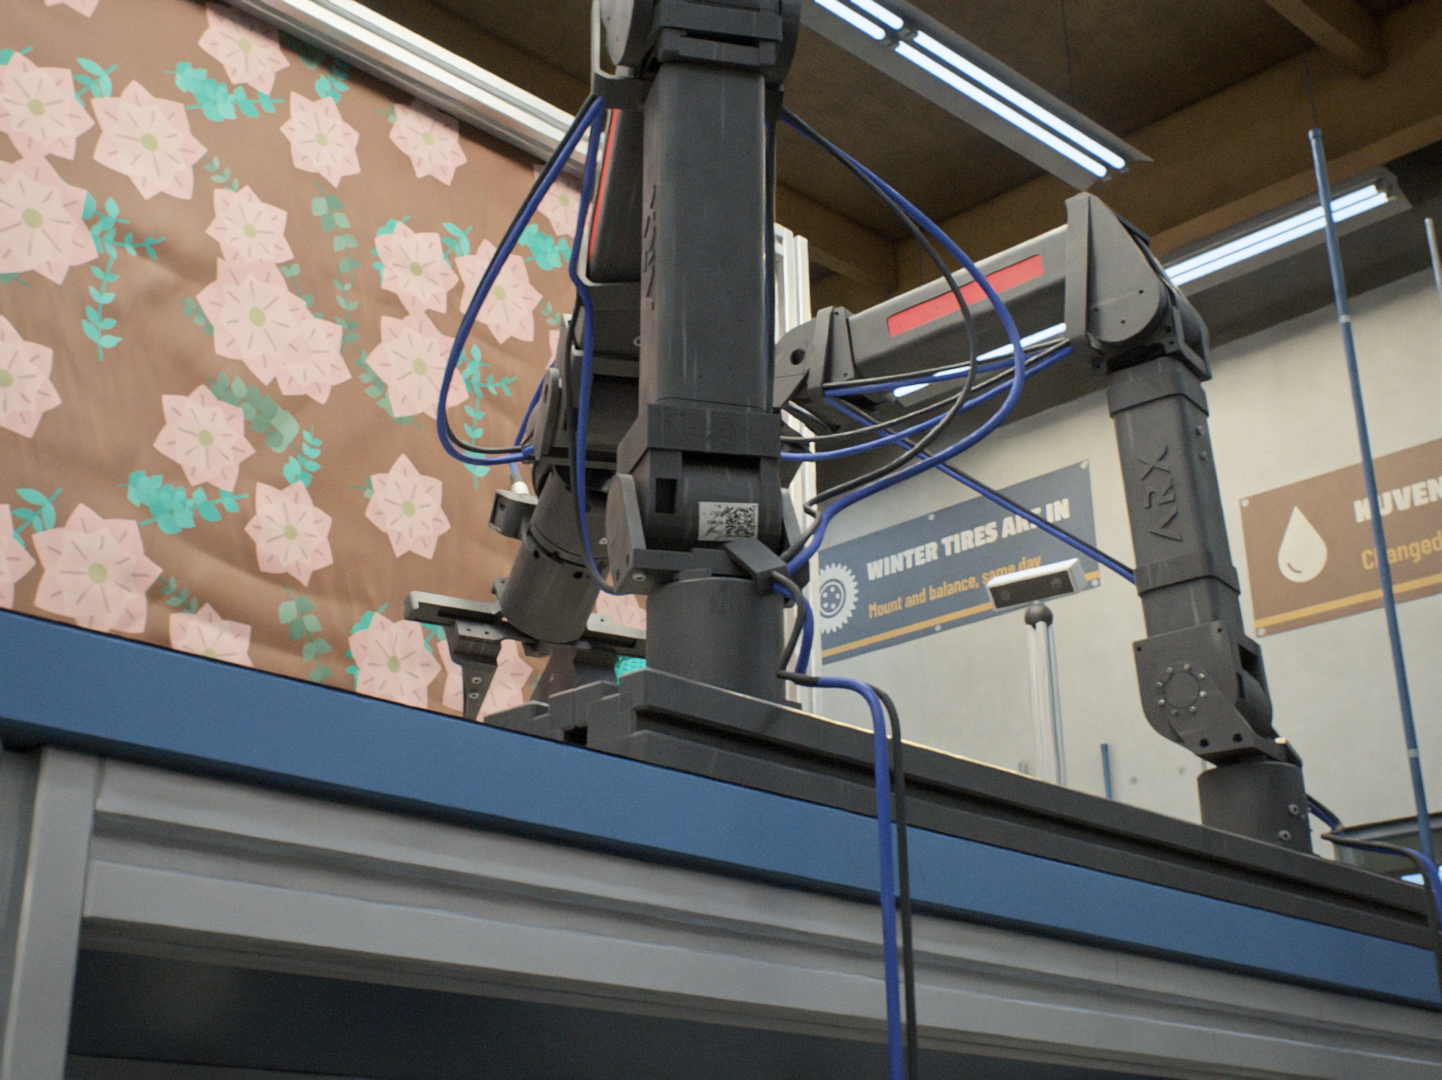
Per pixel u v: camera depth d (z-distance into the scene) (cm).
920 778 80.8
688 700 71.9
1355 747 719.1
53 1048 50.5
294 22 178.5
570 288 197.7
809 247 846.5
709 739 73.1
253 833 56.7
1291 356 785.2
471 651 116.9
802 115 792.3
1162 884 89.6
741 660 79.6
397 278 180.7
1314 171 734.4
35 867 51.5
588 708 72.4
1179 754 774.3
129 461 154.2
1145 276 123.2
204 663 55.9
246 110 173.3
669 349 87.0
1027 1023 80.8
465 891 63.0
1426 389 736.6
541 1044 125.6
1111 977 86.2
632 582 83.2
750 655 79.9
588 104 96.1
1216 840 96.6
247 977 96.3
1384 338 755.8
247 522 160.7
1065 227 130.1
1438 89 701.0
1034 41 744.2
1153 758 782.8
